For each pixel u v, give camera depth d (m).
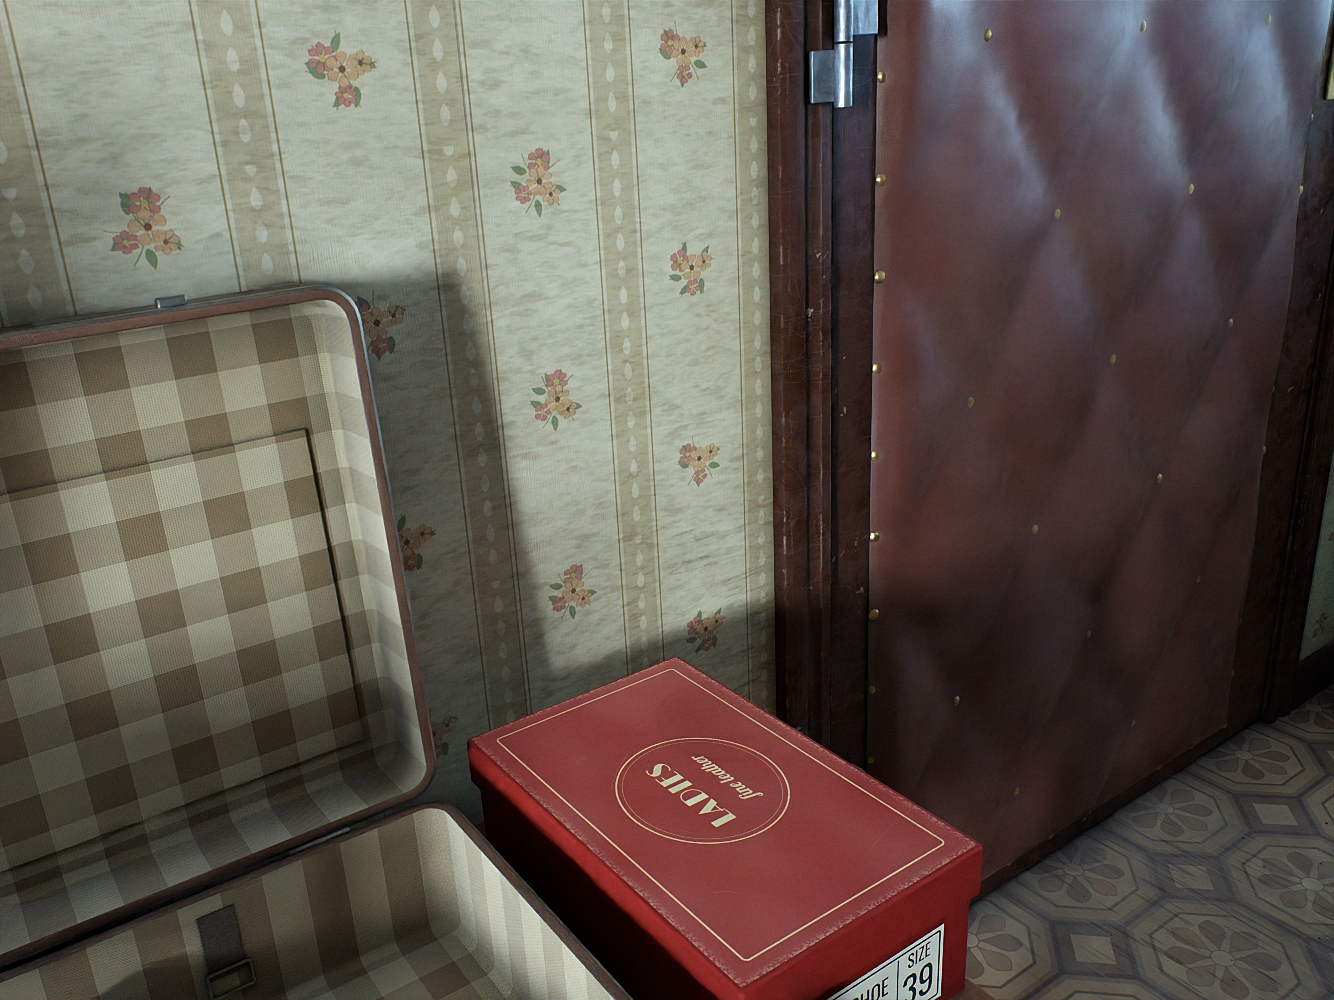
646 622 0.993
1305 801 1.594
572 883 0.749
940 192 1.047
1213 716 1.656
